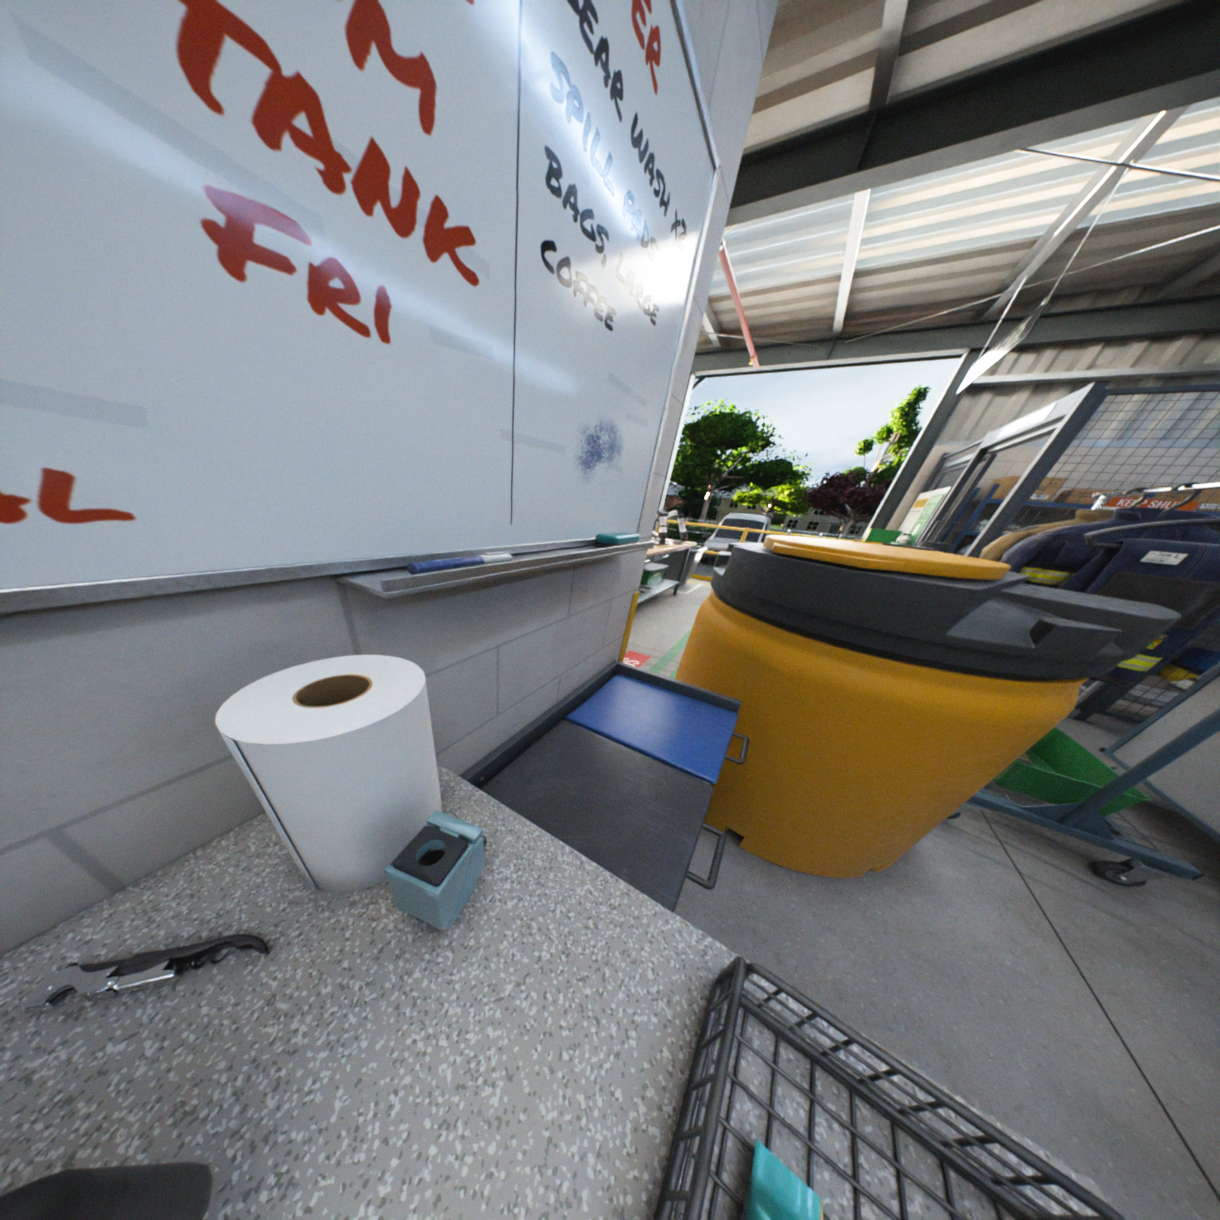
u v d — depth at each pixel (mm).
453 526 382
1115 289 2721
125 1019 204
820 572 737
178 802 277
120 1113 175
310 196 207
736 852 1083
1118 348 2824
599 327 455
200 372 197
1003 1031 744
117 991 209
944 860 1121
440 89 237
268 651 289
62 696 208
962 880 1061
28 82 136
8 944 228
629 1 323
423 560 361
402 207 244
